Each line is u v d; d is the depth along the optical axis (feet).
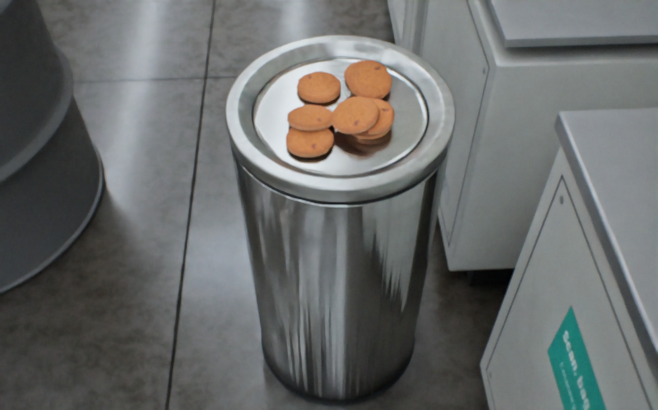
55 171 4.401
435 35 4.405
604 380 2.168
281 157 2.676
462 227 3.923
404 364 4.066
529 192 3.709
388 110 2.738
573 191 2.362
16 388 4.057
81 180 4.754
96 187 5.043
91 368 4.145
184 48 6.320
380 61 3.056
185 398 4.016
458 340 4.277
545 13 3.050
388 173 2.539
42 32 4.148
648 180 2.164
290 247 2.852
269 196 2.663
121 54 6.258
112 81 5.995
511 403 3.225
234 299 4.478
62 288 4.535
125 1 6.846
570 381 2.456
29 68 3.948
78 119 4.753
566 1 3.115
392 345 3.626
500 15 3.039
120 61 6.187
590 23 2.998
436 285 4.554
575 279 2.375
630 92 3.178
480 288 4.538
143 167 5.288
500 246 4.092
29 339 4.278
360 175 2.562
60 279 4.583
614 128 2.327
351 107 2.723
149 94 5.877
